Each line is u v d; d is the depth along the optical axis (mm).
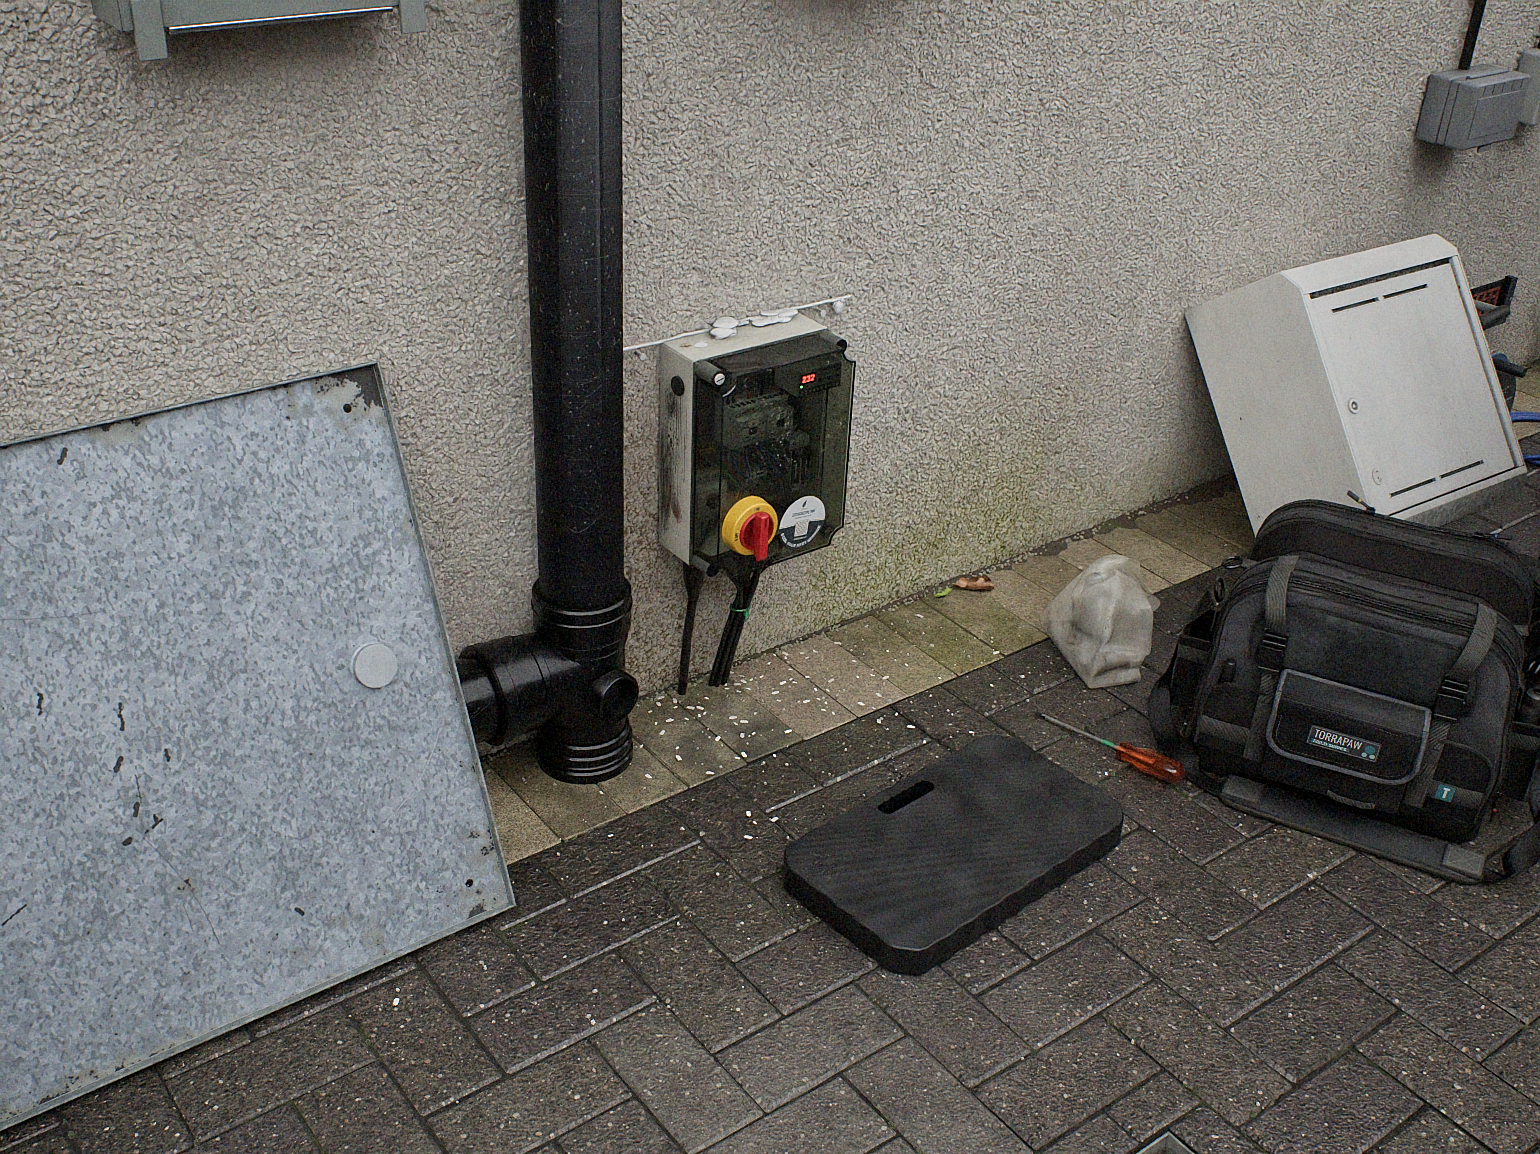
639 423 2136
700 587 2257
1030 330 2541
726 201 2068
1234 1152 1696
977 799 2122
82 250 1608
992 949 1943
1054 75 2325
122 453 1686
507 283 1920
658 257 2041
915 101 2188
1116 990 1892
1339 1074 1795
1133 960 1941
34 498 1640
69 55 1521
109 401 1691
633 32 1876
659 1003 1845
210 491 1739
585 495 1975
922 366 2422
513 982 1863
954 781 2153
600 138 1764
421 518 1991
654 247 2026
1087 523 2855
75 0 1504
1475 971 1945
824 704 2369
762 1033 1810
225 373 1755
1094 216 2516
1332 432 2563
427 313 1871
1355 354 2592
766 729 2309
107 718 1690
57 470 1651
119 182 1601
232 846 1770
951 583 2680
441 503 1997
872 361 2356
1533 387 3518
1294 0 2583
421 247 1833
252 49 1623
